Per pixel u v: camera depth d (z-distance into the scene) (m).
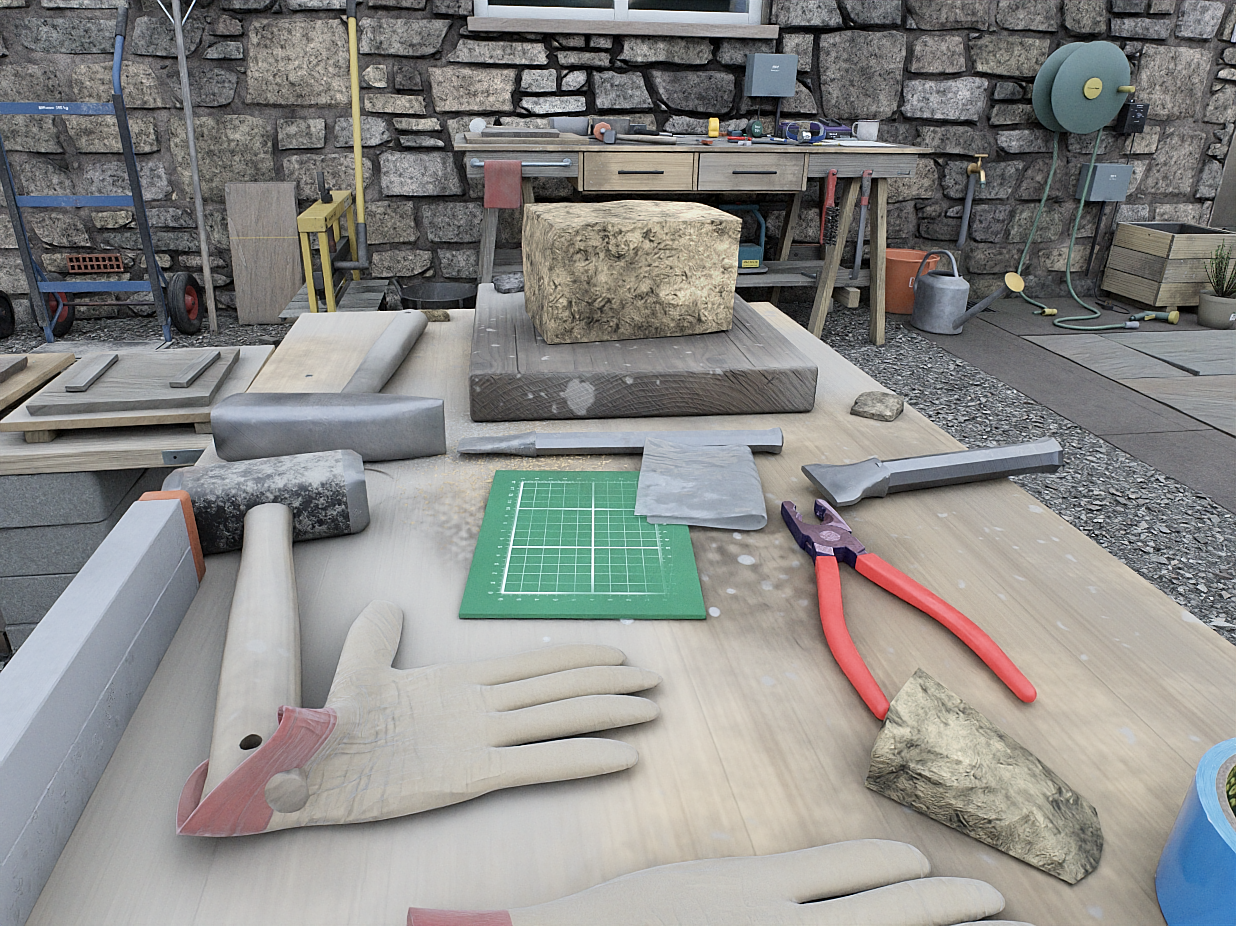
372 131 3.614
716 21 3.761
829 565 0.477
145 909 0.285
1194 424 2.762
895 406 0.722
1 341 3.421
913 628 0.443
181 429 1.455
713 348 0.753
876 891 0.281
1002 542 0.529
